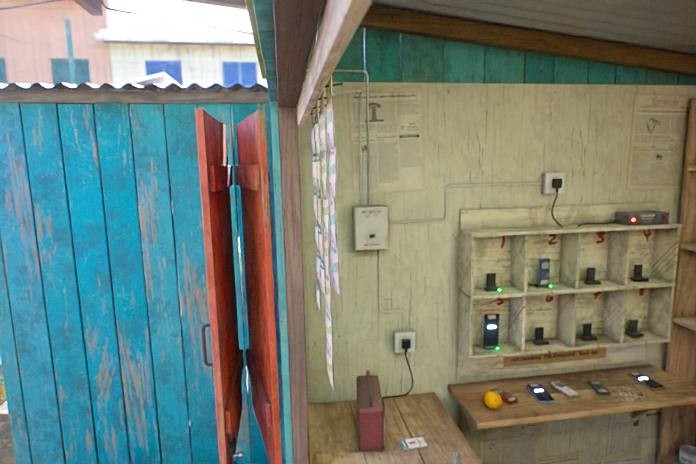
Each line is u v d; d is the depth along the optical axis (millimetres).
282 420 1959
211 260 1182
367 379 1589
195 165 1745
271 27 549
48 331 1755
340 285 1782
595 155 1873
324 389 1837
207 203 1159
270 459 1403
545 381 1929
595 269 1889
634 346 2031
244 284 1845
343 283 1783
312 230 1731
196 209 1770
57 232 1702
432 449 1484
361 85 1679
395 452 1473
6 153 1636
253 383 1555
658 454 2114
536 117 1807
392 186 1753
